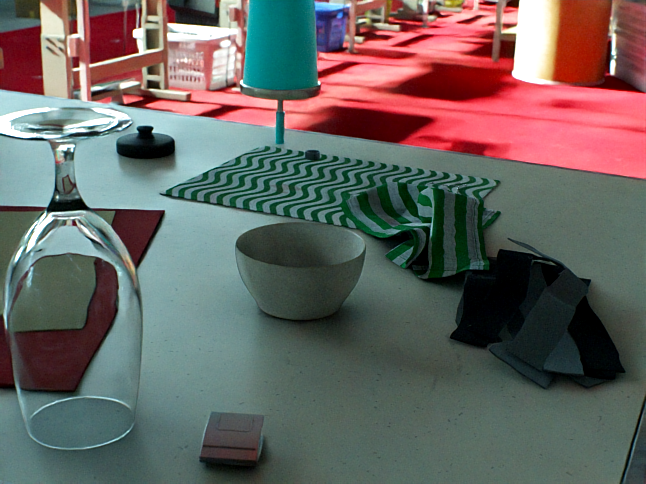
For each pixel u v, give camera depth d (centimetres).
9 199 97.9
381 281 80.4
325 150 119.8
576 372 64.5
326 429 58.1
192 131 127.0
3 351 65.7
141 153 113.4
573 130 472.1
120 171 108.5
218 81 540.4
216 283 78.9
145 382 62.9
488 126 474.1
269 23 113.3
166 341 68.6
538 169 114.6
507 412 60.6
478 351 68.6
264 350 67.8
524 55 592.8
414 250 81.5
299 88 115.9
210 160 113.9
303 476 53.4
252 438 54.5
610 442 57.6
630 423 59.7
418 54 676.4
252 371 64.8
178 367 65.0
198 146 119.8
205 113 482.1
